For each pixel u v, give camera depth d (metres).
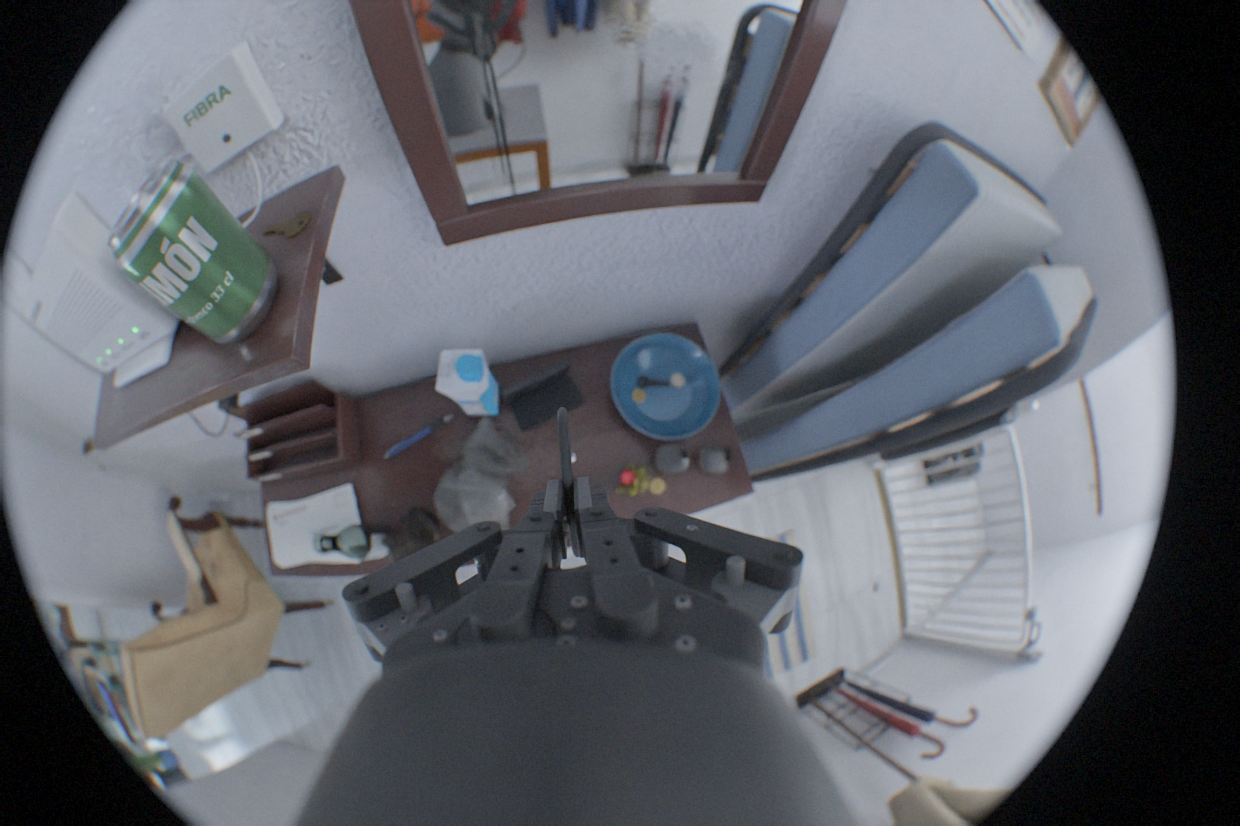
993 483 1.106
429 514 0.519
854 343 0.538
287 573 0.463
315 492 0.521
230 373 0.150
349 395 0.603
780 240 0.465
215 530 0.814
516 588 0.070
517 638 0.059
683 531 0.101
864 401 0.411
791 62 0.183
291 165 0.193
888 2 0.102
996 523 0.615
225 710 0.713
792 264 0.537
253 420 0.497
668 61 0.192
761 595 0.074
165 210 0.070
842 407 0.461
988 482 1.147
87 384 0.195
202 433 0.533
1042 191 0.272
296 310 0.164
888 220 0.296
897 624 1.032
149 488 0.736
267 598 0.801
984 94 0.144
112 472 0.497
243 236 0.129
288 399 0.481
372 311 0.408
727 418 0.577
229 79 0.090
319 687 0.935
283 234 0.187
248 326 0.148
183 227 0.084
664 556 0.112
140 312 0.111
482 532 0.112
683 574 0.107
